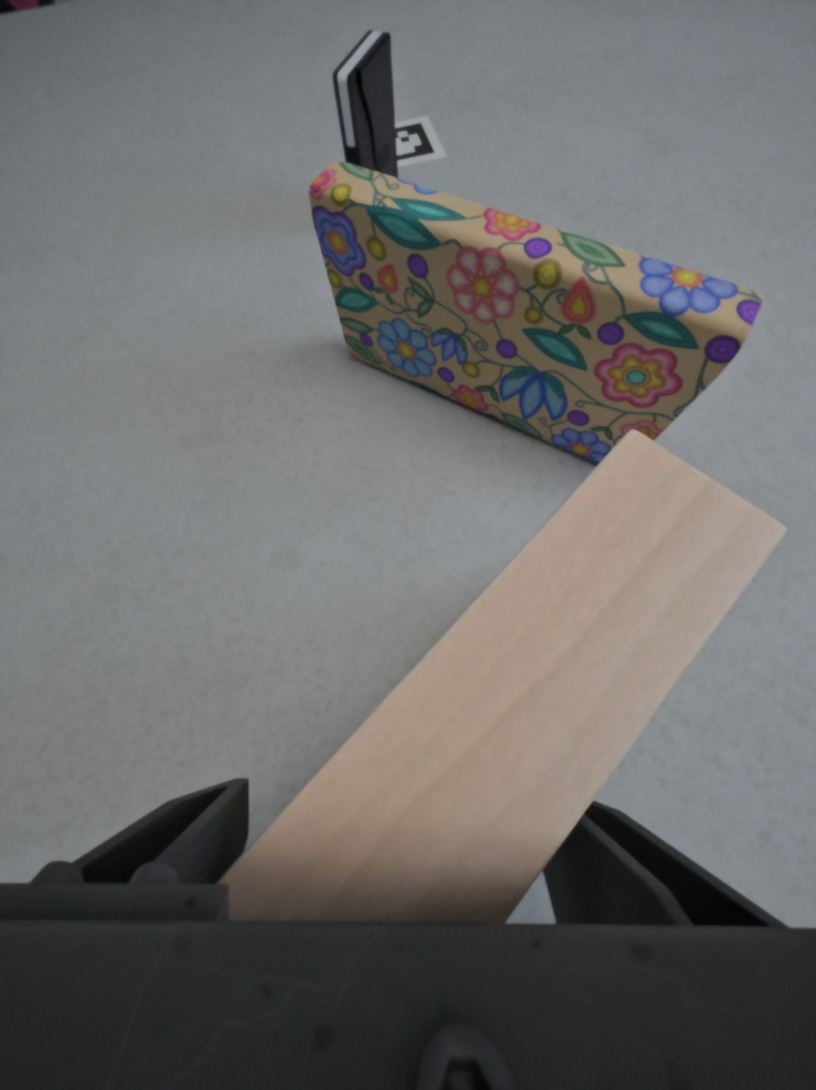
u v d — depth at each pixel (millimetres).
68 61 437
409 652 204
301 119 376
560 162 334
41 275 318
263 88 398
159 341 287
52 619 220
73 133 387
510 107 365
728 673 193
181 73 416
